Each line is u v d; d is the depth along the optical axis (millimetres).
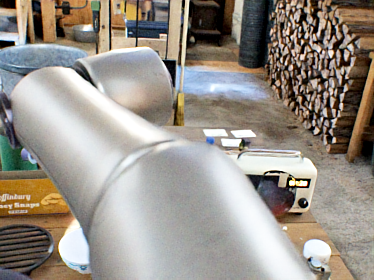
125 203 161
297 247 1101
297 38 3950
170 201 156
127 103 340
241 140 1605
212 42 6387
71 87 285
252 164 1154
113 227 160
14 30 5254
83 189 193
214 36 6111
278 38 4493
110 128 215
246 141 1580
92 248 168
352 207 2673
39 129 265
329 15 3337
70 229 1091
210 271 136
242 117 3847
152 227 151
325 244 1023
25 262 974
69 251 979
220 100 4193
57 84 293
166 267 141
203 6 6106
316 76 3564
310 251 1002
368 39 2976
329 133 3409
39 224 1098
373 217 2593
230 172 176
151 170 166
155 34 4310
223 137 1730
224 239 144
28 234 1034
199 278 135
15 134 316
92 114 238
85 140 216
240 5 6459
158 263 142
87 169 198
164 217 152
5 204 1091
